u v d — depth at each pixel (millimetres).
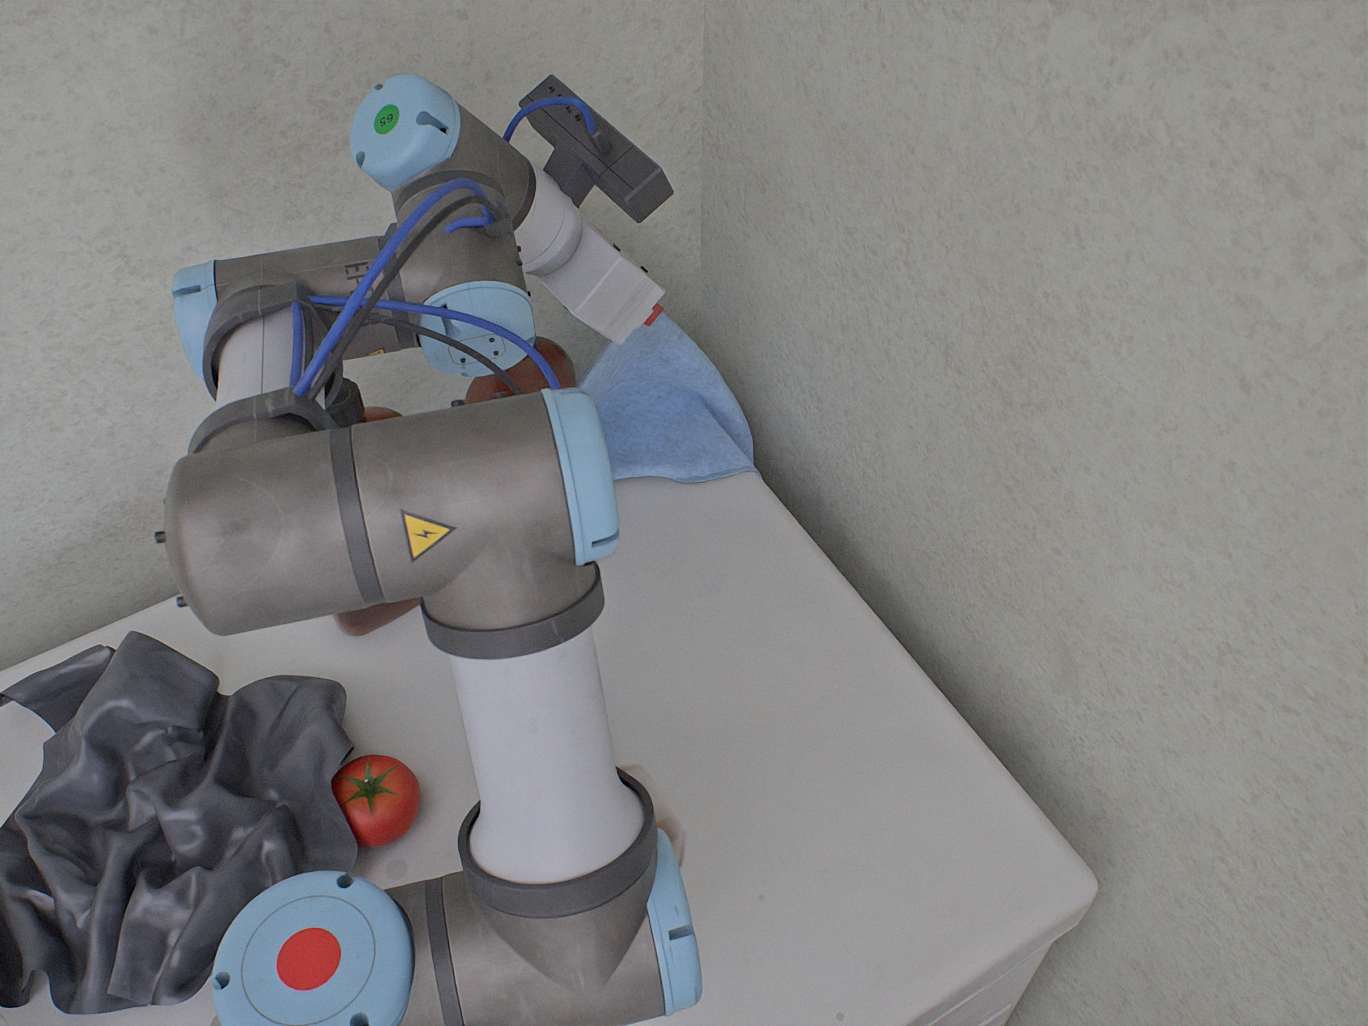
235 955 587
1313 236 566
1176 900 883
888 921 810
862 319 928
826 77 842
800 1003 778
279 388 587
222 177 830
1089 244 691
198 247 855
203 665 925
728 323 1128
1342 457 602
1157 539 743
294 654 931
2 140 741
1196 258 630
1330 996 778
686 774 873
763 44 892
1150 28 596
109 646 878
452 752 882
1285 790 736
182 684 843
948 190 778
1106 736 875
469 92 885
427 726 895
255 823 819
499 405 532
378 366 1010
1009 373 801
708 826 849
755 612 955
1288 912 780
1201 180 607
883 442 975
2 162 750
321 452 512
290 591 507
